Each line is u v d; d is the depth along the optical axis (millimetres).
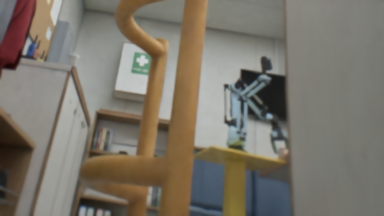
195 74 1287
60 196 2443
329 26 656
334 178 575
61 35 3201
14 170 1837
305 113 701
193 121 1222
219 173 3527
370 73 519
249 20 4025
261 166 2679
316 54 690
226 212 2488
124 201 3258
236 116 2753
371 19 535
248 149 3715
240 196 2508
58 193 2360
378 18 520
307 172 663
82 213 3227
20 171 1836
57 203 2381
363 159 510
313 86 683
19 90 2087
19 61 2031
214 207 3404
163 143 3690
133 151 3646
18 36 1963
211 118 3831
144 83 3746
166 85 3963
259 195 3463
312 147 656
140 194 1737
